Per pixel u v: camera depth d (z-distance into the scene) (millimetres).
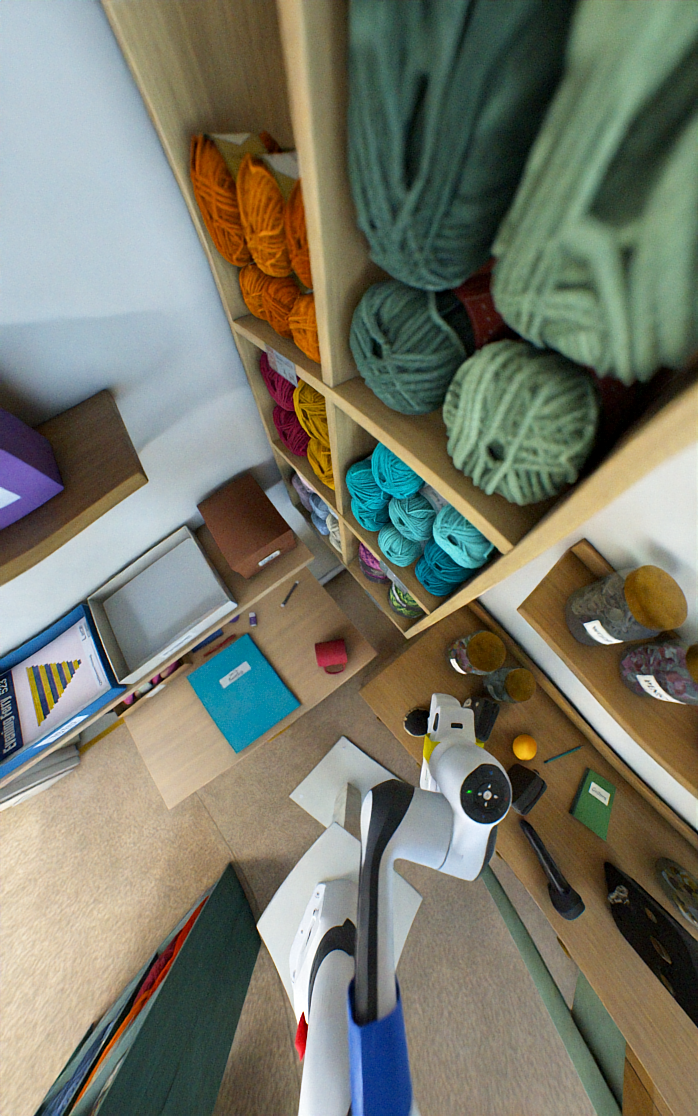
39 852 1218
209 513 644
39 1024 1061
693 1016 448
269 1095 987
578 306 96
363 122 119
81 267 264
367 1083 195
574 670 352
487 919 1113
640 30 70
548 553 482
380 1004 209
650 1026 493
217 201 232
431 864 277
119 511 530
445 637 800
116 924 1121
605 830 573
